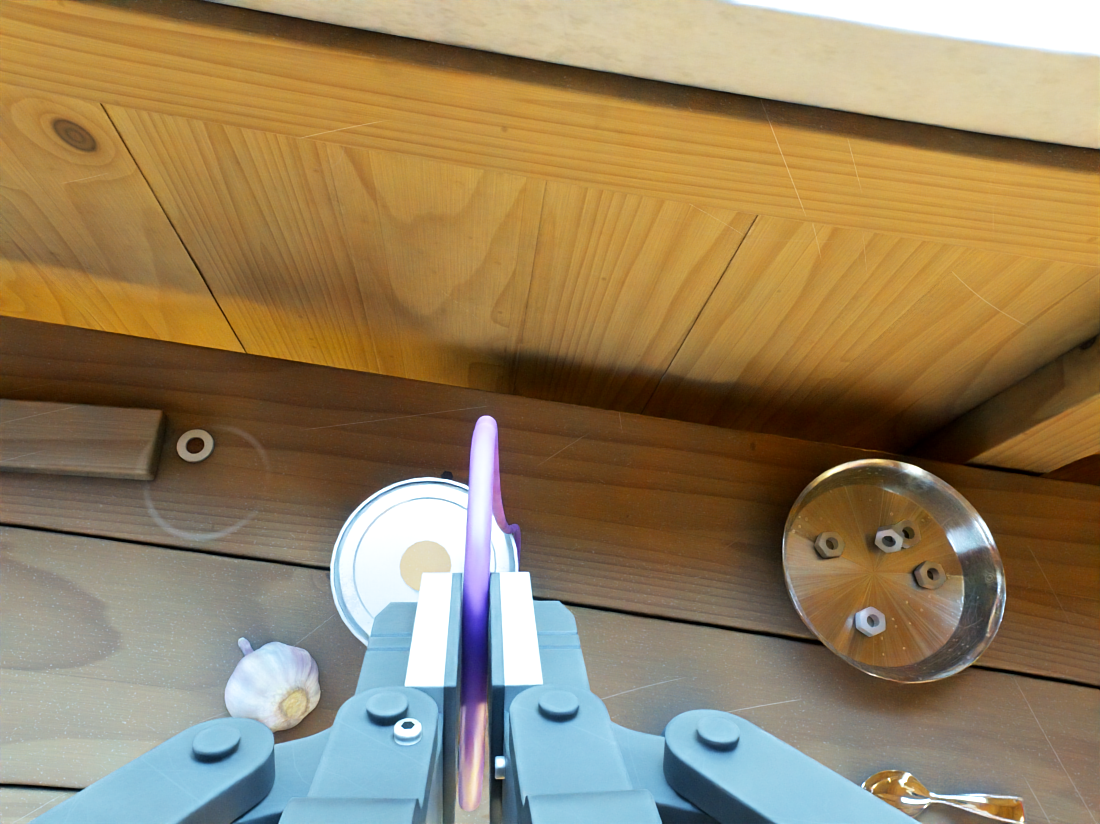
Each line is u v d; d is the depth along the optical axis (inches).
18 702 20.94
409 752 3.79
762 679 22.69
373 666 4.81
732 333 23.27
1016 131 13.53
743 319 22.46
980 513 24.95
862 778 22.03
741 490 24.53
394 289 23.46
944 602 23.41
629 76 13.52
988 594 22.78
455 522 18.79
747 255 19.64
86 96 15.03
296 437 23.90
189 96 14.63
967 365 23.37
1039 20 12.23
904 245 18.53
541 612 5.48
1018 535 24.81
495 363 27.27
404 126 14.58
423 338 26.21
